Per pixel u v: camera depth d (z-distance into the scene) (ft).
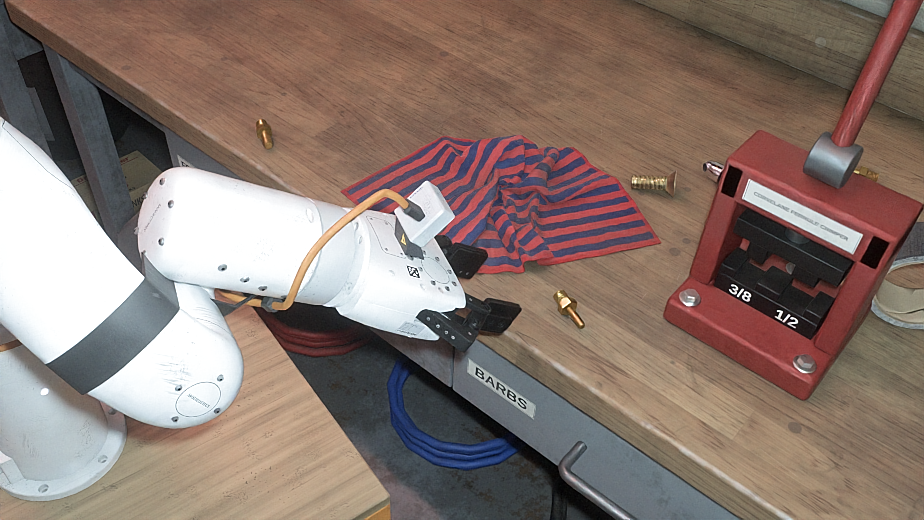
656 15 4.119
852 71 3.670
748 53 3.910
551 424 2.867
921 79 3.499
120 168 4.716
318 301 2.049
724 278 2.675
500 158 3.150
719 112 3.572
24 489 2.618
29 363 2.308
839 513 2.287
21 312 1.560
